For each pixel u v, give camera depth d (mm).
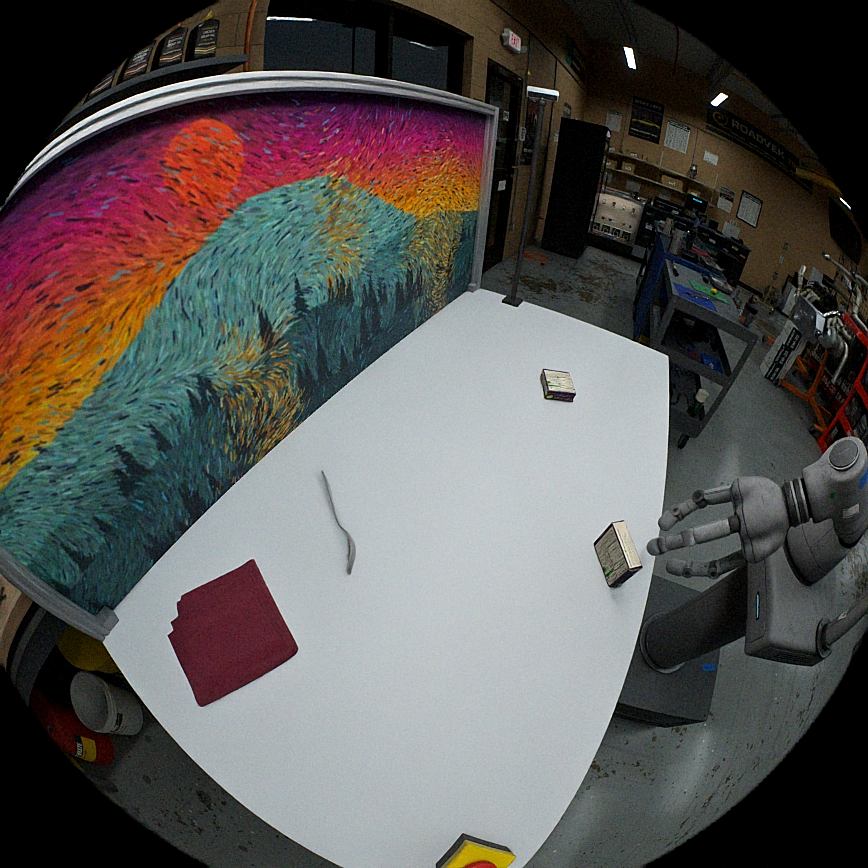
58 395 275
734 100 2391
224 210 381
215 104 269
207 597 462
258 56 676
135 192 259
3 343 179
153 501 461
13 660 218
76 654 567
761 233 4019
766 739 607
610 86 3846
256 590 480
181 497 514
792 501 272
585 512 606
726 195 4048
